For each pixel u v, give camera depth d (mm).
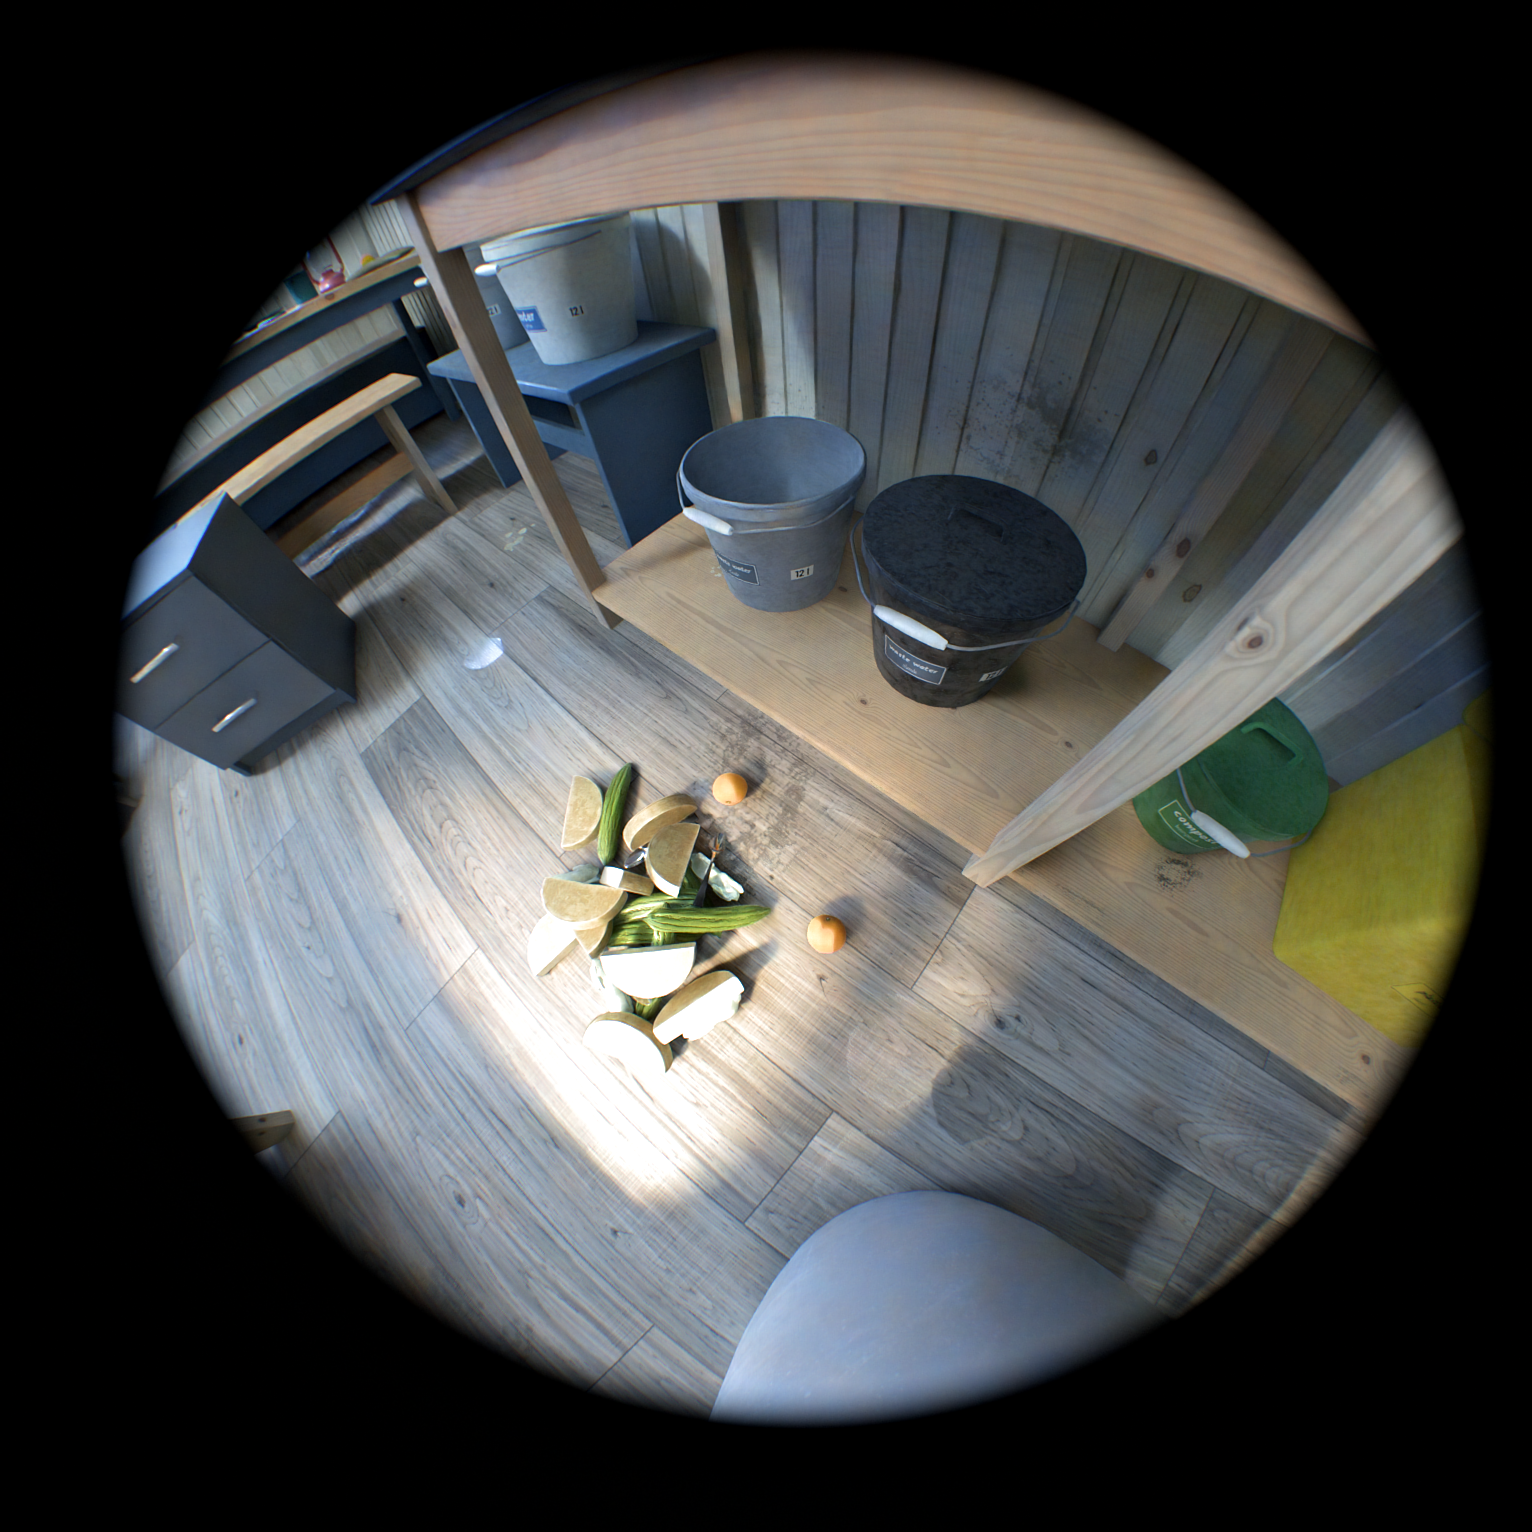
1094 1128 528
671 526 1010
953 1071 587
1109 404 559
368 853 756
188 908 670
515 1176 506
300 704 827
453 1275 417
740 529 669
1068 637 822
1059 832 466
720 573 921
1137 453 583
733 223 626
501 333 892
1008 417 674
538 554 1175
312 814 796
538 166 229
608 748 864
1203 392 466
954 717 740
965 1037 610
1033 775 685
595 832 763
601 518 1242
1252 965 519
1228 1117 506
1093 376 544
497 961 668
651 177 207
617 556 1149
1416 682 468
